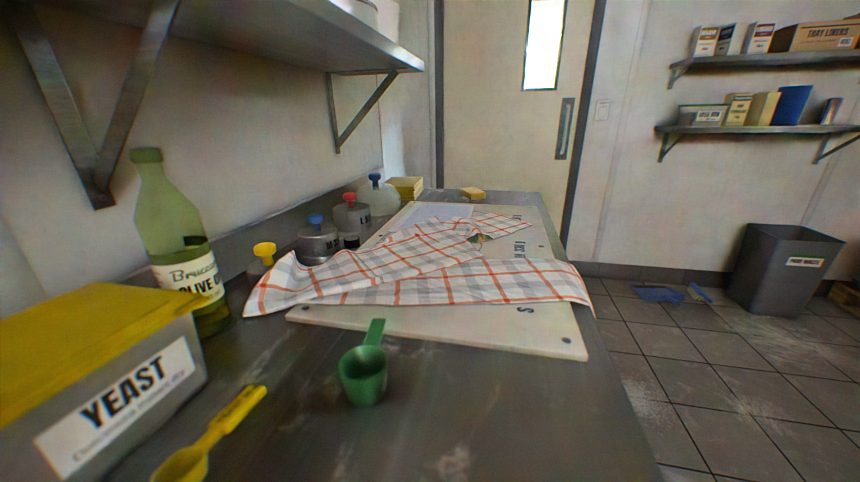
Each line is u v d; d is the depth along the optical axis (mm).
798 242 1726
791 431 1237
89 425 262
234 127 633
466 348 429
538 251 699
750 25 1626
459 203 1092
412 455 294
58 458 244
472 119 2204
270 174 740
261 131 704
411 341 444
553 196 2282
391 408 342
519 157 2231
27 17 346
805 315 1933
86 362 252
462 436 311
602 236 2311
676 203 2120
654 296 2090
